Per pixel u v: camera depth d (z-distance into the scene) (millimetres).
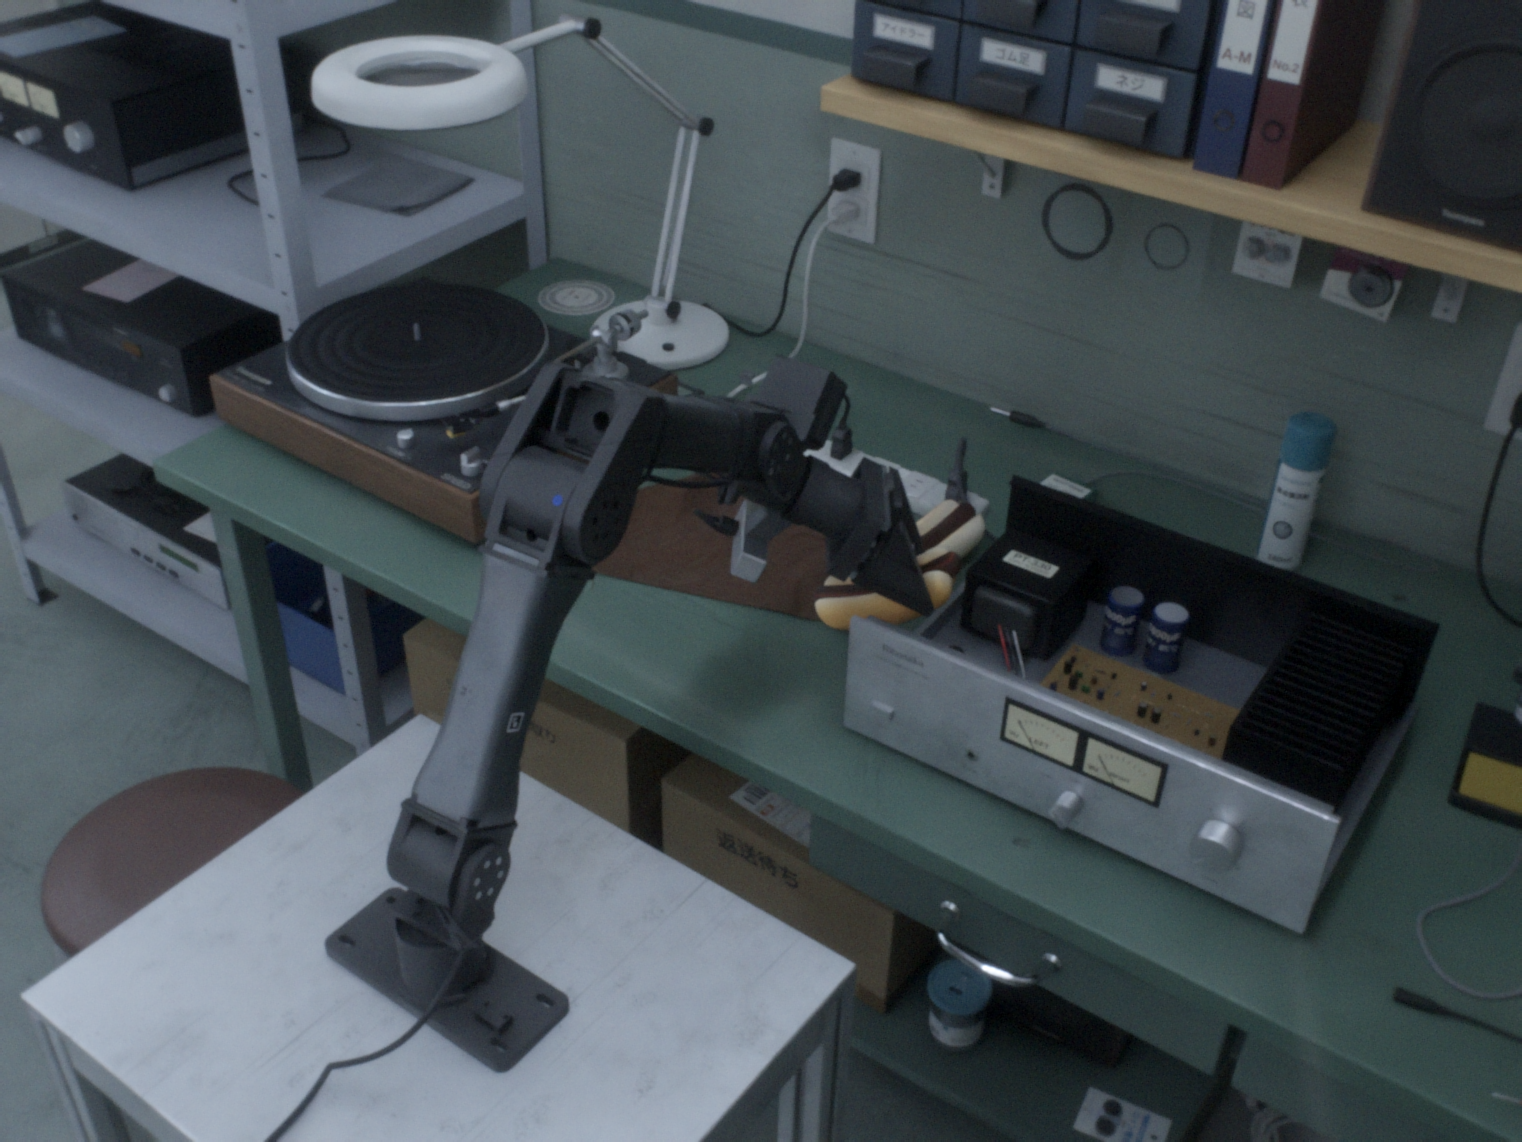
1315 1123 1264
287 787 1842
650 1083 1100
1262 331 1704
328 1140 1058
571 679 1523
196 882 1242
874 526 1337
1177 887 1304
